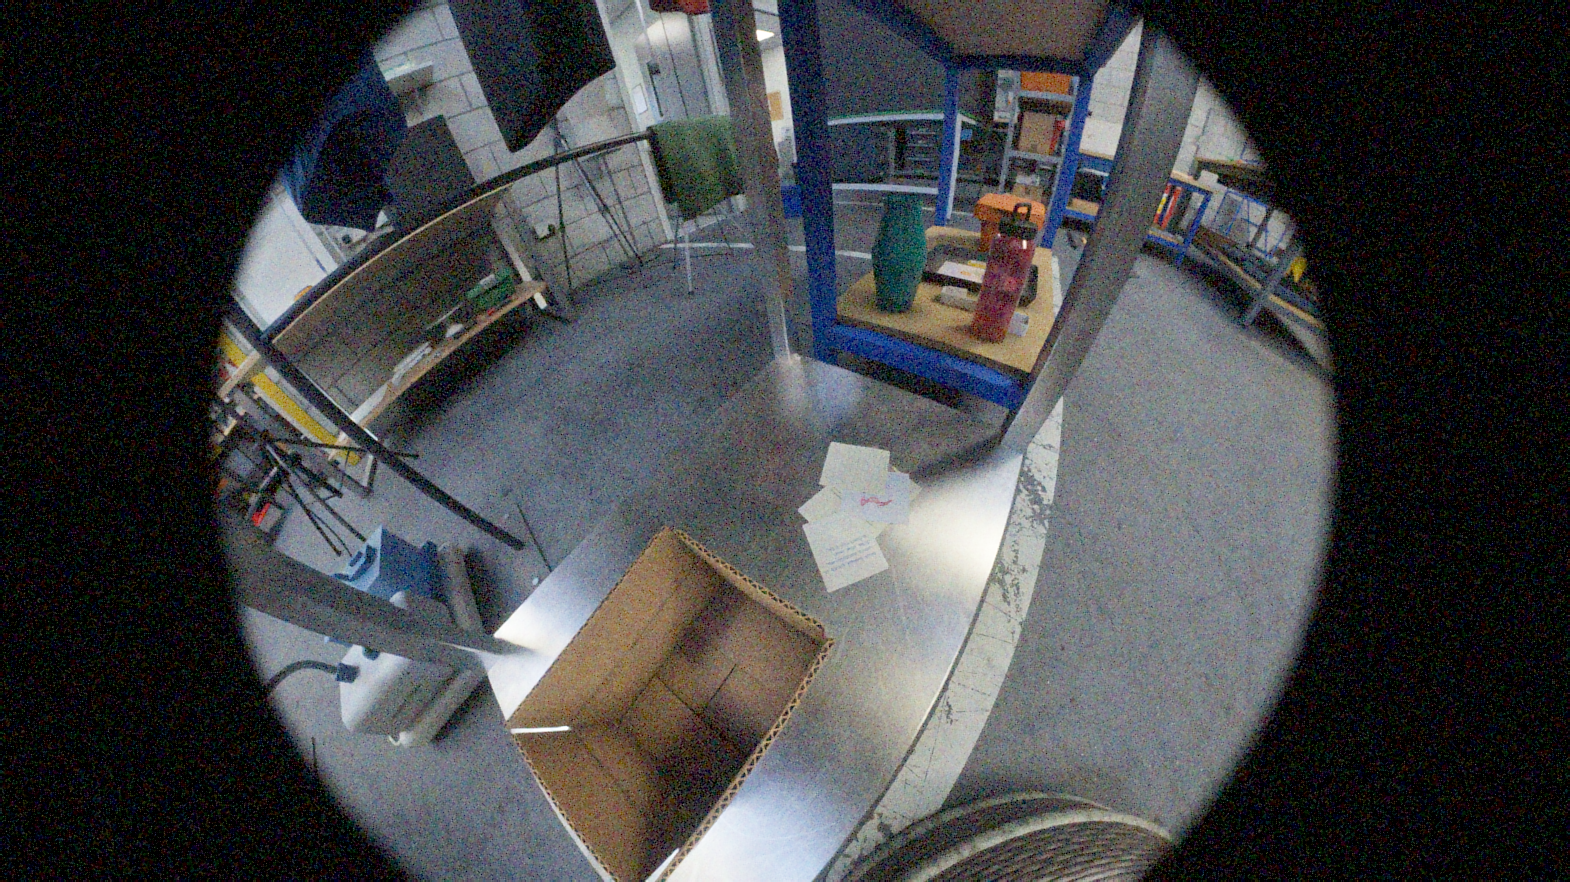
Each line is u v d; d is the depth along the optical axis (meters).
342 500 0.913
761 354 0.930
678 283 1.519
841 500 0.357
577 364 1.127
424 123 0.703
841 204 2.441
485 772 0.299
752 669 0.249
